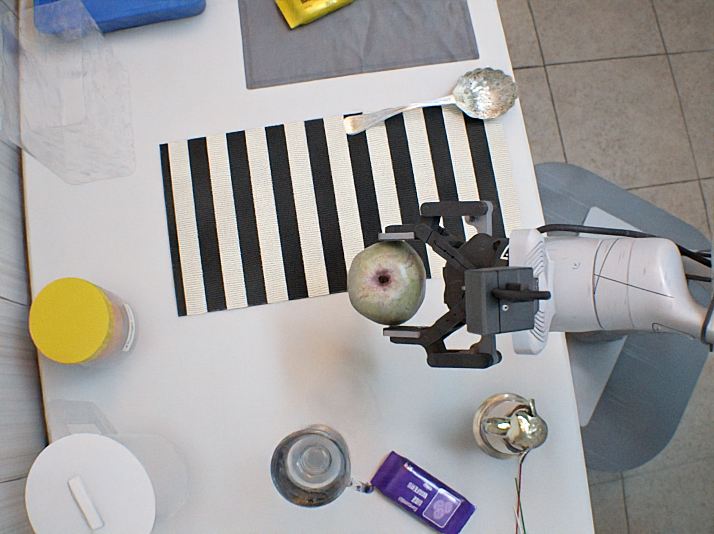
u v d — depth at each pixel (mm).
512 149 955
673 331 569
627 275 575
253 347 919
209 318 924
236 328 922
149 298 927
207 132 957
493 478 897
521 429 770
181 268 929
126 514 672
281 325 923
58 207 943
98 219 941
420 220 699
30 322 793
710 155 1721
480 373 915
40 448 921
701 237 1389
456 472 898
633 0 1778
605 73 1749
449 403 910
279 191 943
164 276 931
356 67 969
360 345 920
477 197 943
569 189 1401
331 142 952
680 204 1704
